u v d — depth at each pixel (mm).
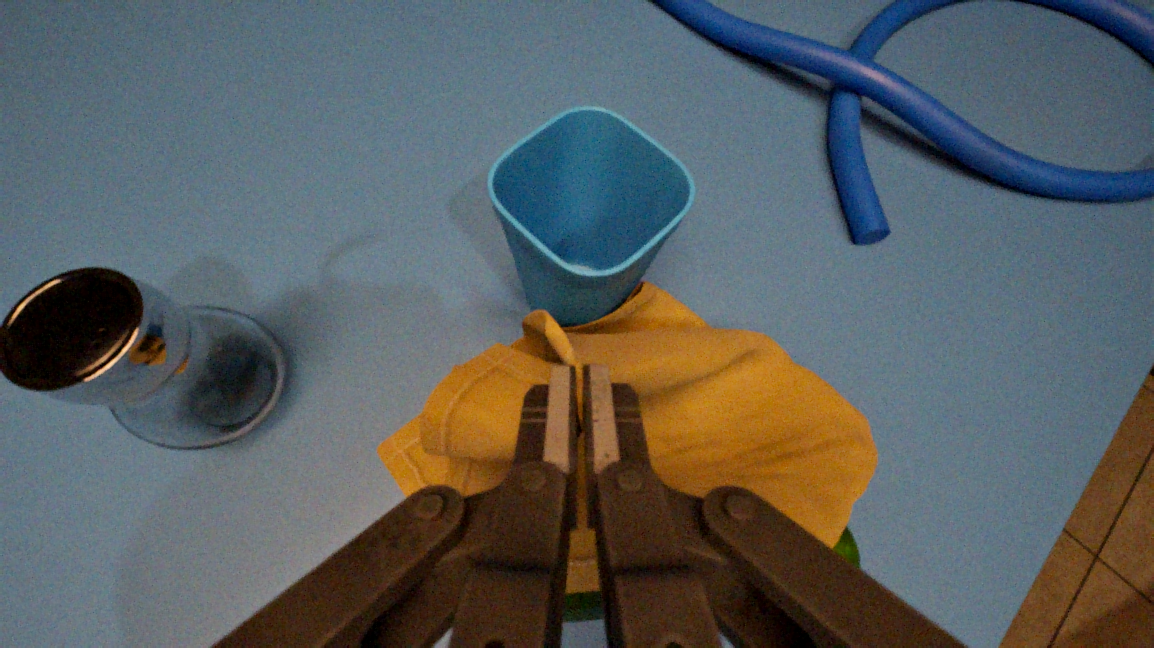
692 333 186
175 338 159
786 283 261
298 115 296
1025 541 214
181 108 294
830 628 61
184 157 280
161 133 286
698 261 265
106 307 147
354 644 66
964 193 290
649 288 202
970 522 217
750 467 195
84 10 325
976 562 210
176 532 204
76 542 201
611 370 135
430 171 282
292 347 237
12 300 242
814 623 63
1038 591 884
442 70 315
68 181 271
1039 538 215
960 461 227
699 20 326
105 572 197
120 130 286
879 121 311
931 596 204
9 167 273
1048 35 350
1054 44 346
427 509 78
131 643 188
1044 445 232
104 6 327
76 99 294
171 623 191
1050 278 269
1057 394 242
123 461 214
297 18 329
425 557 73
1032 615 868
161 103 295
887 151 301
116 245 256
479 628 58
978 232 279
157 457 215
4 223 259
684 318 232
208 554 201
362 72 312
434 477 215
